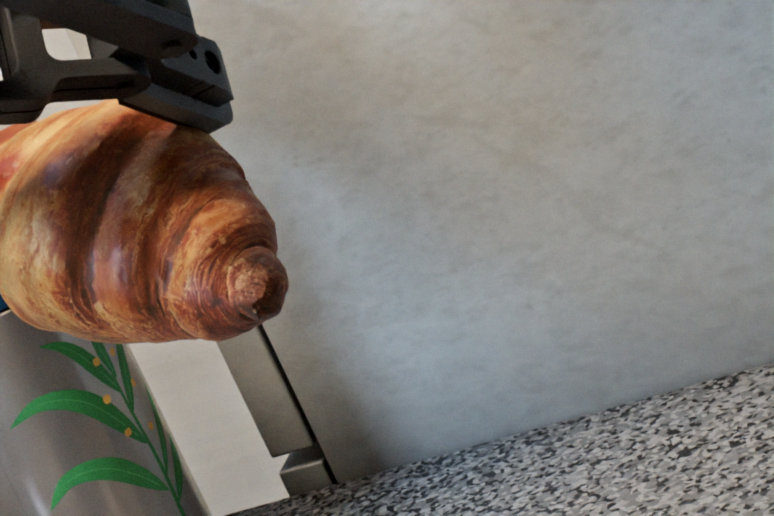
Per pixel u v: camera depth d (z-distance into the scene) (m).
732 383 0.685
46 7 0.415
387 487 0.723
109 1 0.420
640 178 0.689
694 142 0.680
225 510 1.464
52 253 0.464
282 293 0.440
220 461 1.455
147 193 0.461
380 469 0.745
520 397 0.722
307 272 0.732
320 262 0.730
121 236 0.456
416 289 0.722
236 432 1.445
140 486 0.685
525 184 0.701
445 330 0.723
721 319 0.693
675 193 0.686
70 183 0.467
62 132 0.484
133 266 0.454
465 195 0.708
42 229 0.465
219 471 1.457
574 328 0.709
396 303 0.726
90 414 0.678
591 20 0.679
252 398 0.752
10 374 0.671
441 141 0.705
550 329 0.712
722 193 0.682
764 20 0.663
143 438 0.690
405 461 0.741
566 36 0.683
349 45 0.705
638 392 0.709
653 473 0.643
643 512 0.620
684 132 0.680
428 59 0.699
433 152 0.707
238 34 0.716
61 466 0.676
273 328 0.742
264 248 0.450
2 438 0.676
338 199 0.721
